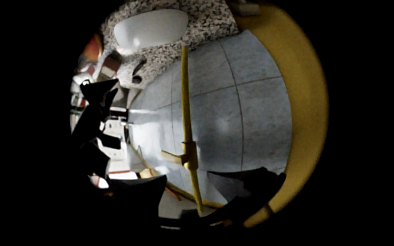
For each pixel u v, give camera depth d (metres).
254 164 0.080
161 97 0.225
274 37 0.059
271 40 0.067
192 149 0.111
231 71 0.117
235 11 0.093
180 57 0.192
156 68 0.216
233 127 0.110
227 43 0.122
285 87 0.064
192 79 0.162
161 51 0.152
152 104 0.260
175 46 0.147
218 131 0.122
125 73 0.175
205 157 0.129
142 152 0.348
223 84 0.124
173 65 0.212
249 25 0.090
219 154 0.116
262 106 0.088
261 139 0.083
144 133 0.304
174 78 0.198
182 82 0.133
